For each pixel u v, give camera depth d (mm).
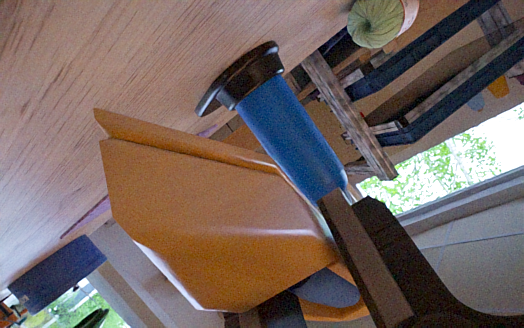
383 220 72
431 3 689
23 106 106
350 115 1073
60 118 132
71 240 747
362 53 1774
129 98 164
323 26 365
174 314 1975
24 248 383
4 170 142
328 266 70
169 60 154
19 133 120
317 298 97
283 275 60
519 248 1919
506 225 2145
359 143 1131
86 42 97
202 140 52
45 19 78
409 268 63
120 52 116
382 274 61
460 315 53
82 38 94
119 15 96
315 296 94
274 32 240
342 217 74
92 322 411
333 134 2322
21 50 82
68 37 89
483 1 961
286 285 66
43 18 77
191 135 51
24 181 172
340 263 71
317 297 96
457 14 950
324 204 79
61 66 100
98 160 237
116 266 1815
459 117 2216
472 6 945
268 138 269
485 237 2164
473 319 52
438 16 694
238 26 175
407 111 951
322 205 79
